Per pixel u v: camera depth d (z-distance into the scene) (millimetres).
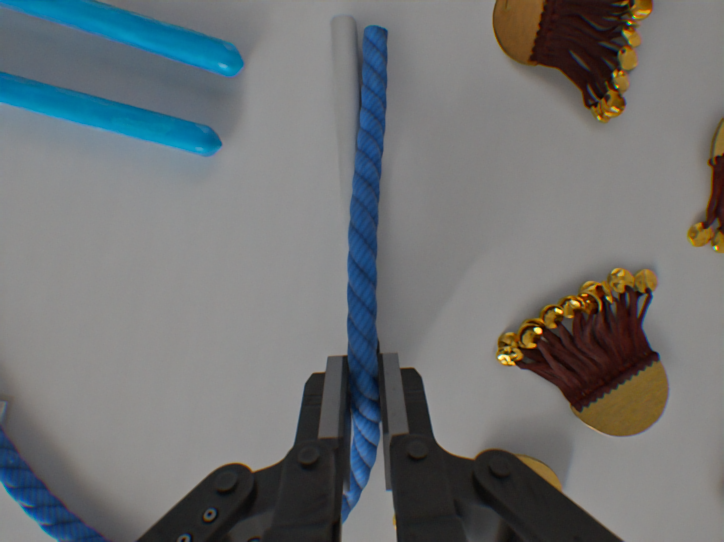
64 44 157
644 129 162
